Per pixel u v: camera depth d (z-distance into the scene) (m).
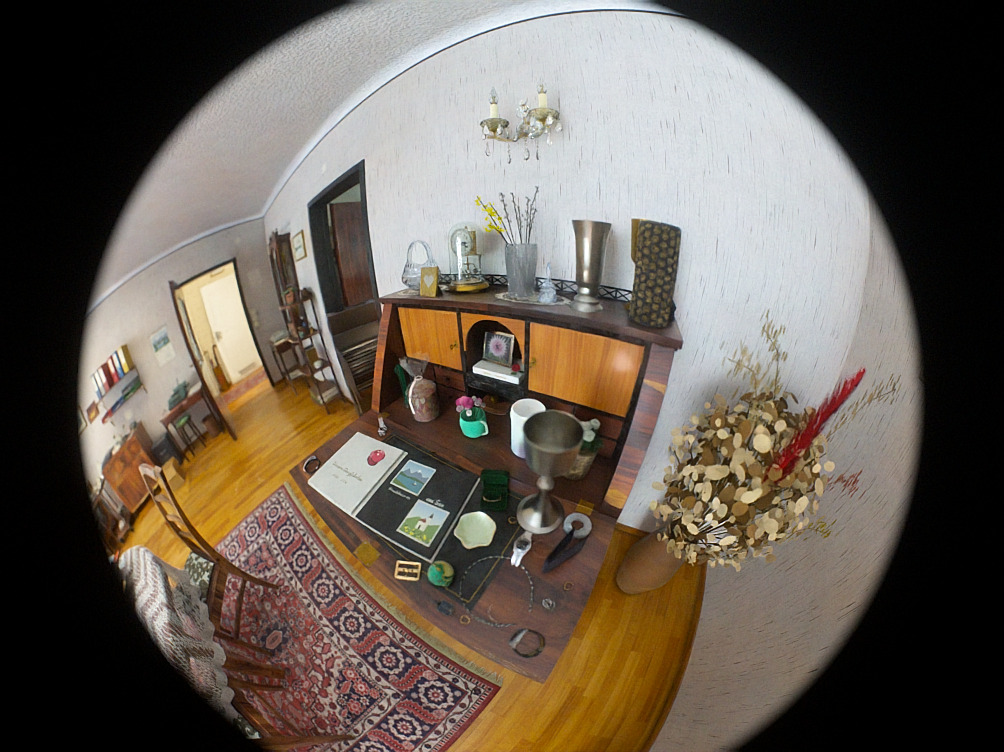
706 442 0.598
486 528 0.589
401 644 0.783
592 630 0.843
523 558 0.531
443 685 0.626
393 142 0.757
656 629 0.766
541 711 0.513
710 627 0.578
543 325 0.672
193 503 1.093
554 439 0.539
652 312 0.505
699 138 0.313
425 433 0.910
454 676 0.672
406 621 0.894
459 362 0.911
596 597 0.990
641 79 0.258
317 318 2.024
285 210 1.500
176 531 0.420
